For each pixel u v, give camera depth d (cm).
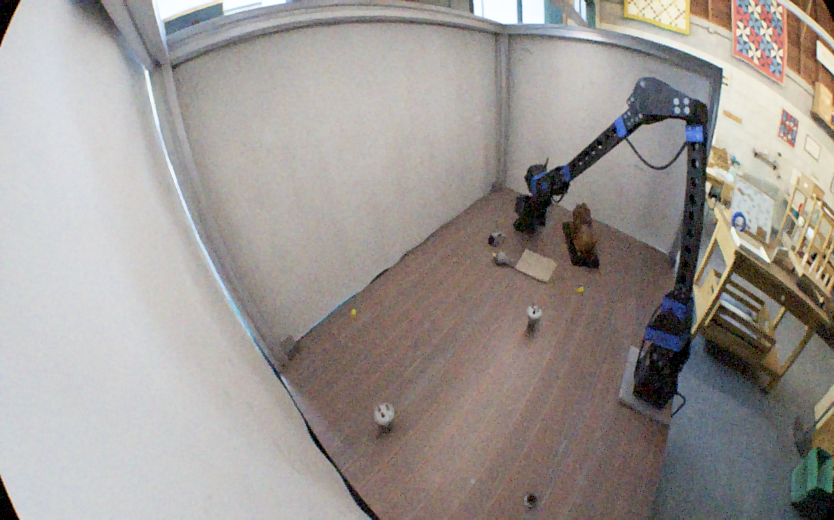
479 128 96.2
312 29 40.4
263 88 38.9
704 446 68.5
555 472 35.9
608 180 84.3
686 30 200.9
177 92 26.3
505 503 33.7
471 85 84.8
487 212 104.5
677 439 80.4
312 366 58.2
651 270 69.5
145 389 5.5
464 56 76.6
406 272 81.4
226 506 6.3
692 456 69.0
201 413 9.3
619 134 40.3
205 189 36.7
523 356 55.7
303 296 62.4
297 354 60.5
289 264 56.7
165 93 22.9
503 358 56.1
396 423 47.4
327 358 59.9
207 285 30.2
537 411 45.6
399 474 39.7
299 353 60.9
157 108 22.3
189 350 14.0
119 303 5.9
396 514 34.2
